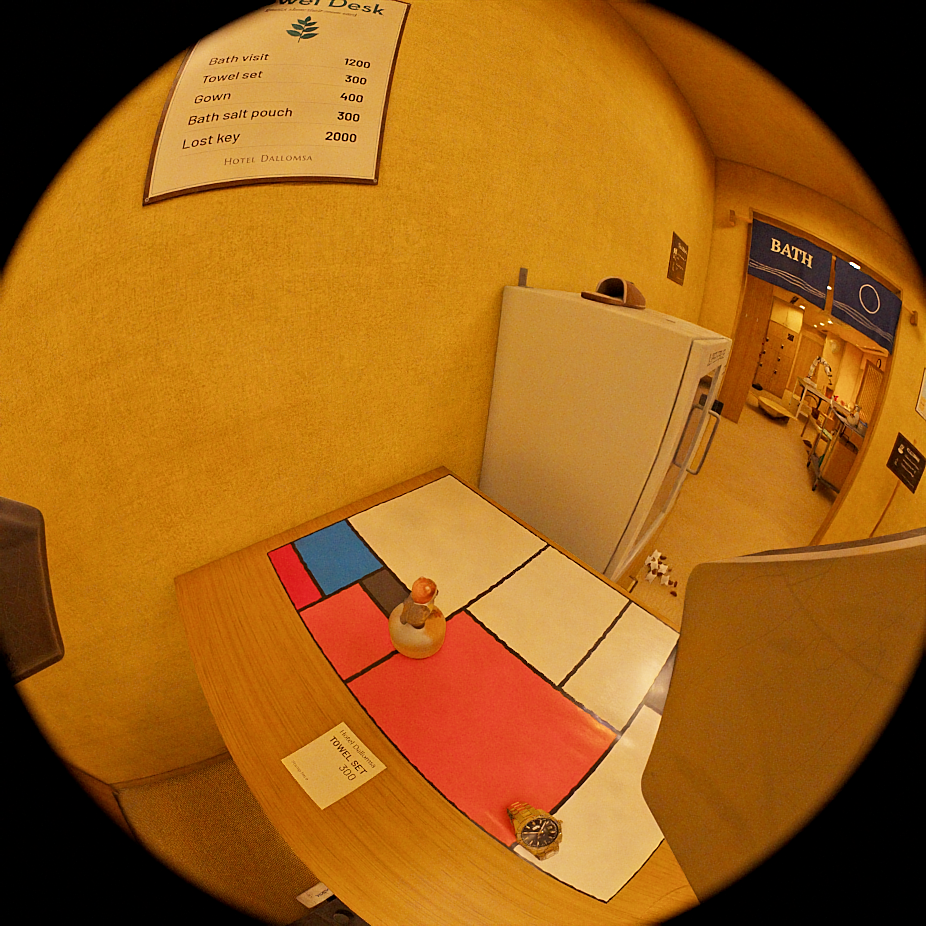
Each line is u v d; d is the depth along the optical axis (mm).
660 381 456
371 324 477
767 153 717
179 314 281
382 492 636
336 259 389
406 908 101
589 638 406
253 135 209
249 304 341
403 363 551
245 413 404
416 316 523
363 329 472
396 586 462
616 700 324
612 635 408
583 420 584
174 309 273
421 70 262
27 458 159
